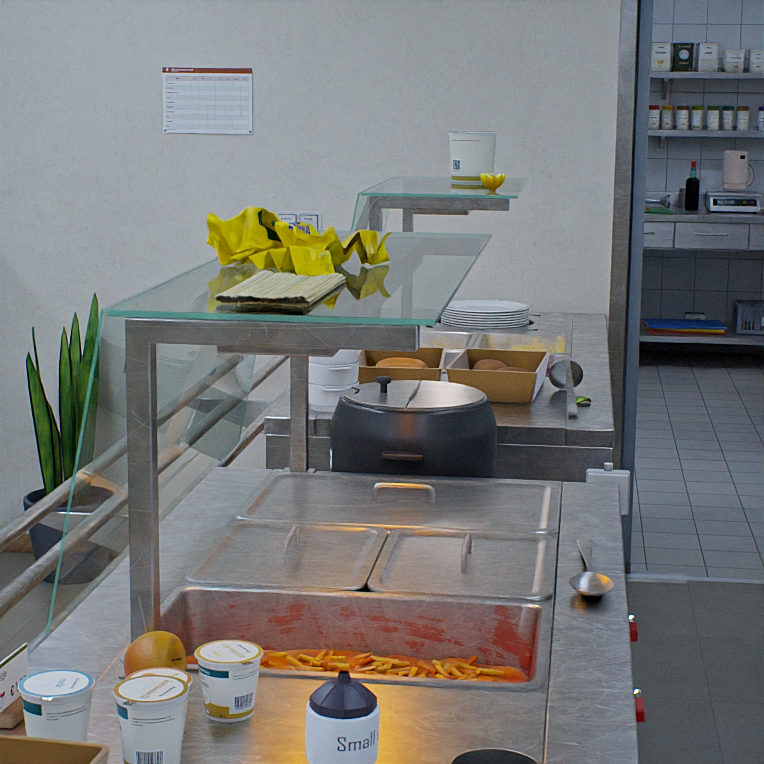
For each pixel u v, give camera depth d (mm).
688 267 9684
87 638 2033
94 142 5170
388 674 2101
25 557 5406
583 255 5032
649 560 5450
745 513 6069
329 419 3384
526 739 1734
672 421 7731
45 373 5336
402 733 1746
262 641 2227
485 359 3796
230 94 5080
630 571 5257
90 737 1726
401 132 5036
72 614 2124
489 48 4953
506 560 2381
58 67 5141
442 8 4949
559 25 4913
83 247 5240
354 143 5061
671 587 5158
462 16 4946
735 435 7432
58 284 5274
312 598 2214
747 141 9503
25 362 5338
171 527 2545
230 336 1802
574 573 2327
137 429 1837
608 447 3318
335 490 2780
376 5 4974
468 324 4701
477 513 2641
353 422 3018
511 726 1768
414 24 4969
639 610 4928
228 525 2536
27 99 5173
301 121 5070
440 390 3145
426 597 2198
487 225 5054
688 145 9552
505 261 5067
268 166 5111
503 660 2185
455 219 5063
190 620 2224
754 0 9352
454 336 4565
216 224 2269
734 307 9333
